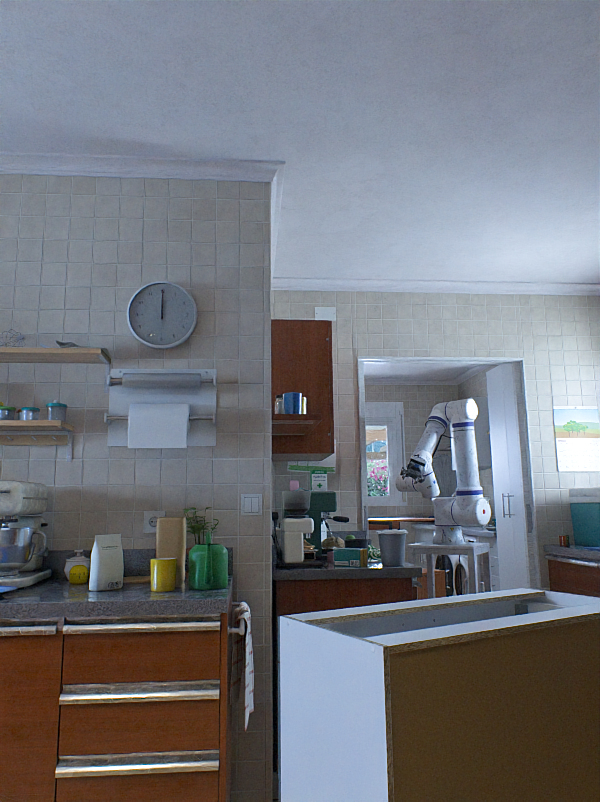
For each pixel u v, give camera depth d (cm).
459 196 291.6
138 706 168.4
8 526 205.2
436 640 138.3
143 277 252.5
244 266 257.0
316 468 378.7
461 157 258.8
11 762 163.6
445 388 719.4
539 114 230.7
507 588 437.4
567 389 400.8
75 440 239.0
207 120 232.1
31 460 236.4
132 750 166.4
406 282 399.3
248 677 191.5
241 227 259.7
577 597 199.8
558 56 200.9
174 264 254.5
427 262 370.9
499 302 407.5
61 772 162.3
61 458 237.4
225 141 245.6
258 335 252.2
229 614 195.7
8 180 255.0
